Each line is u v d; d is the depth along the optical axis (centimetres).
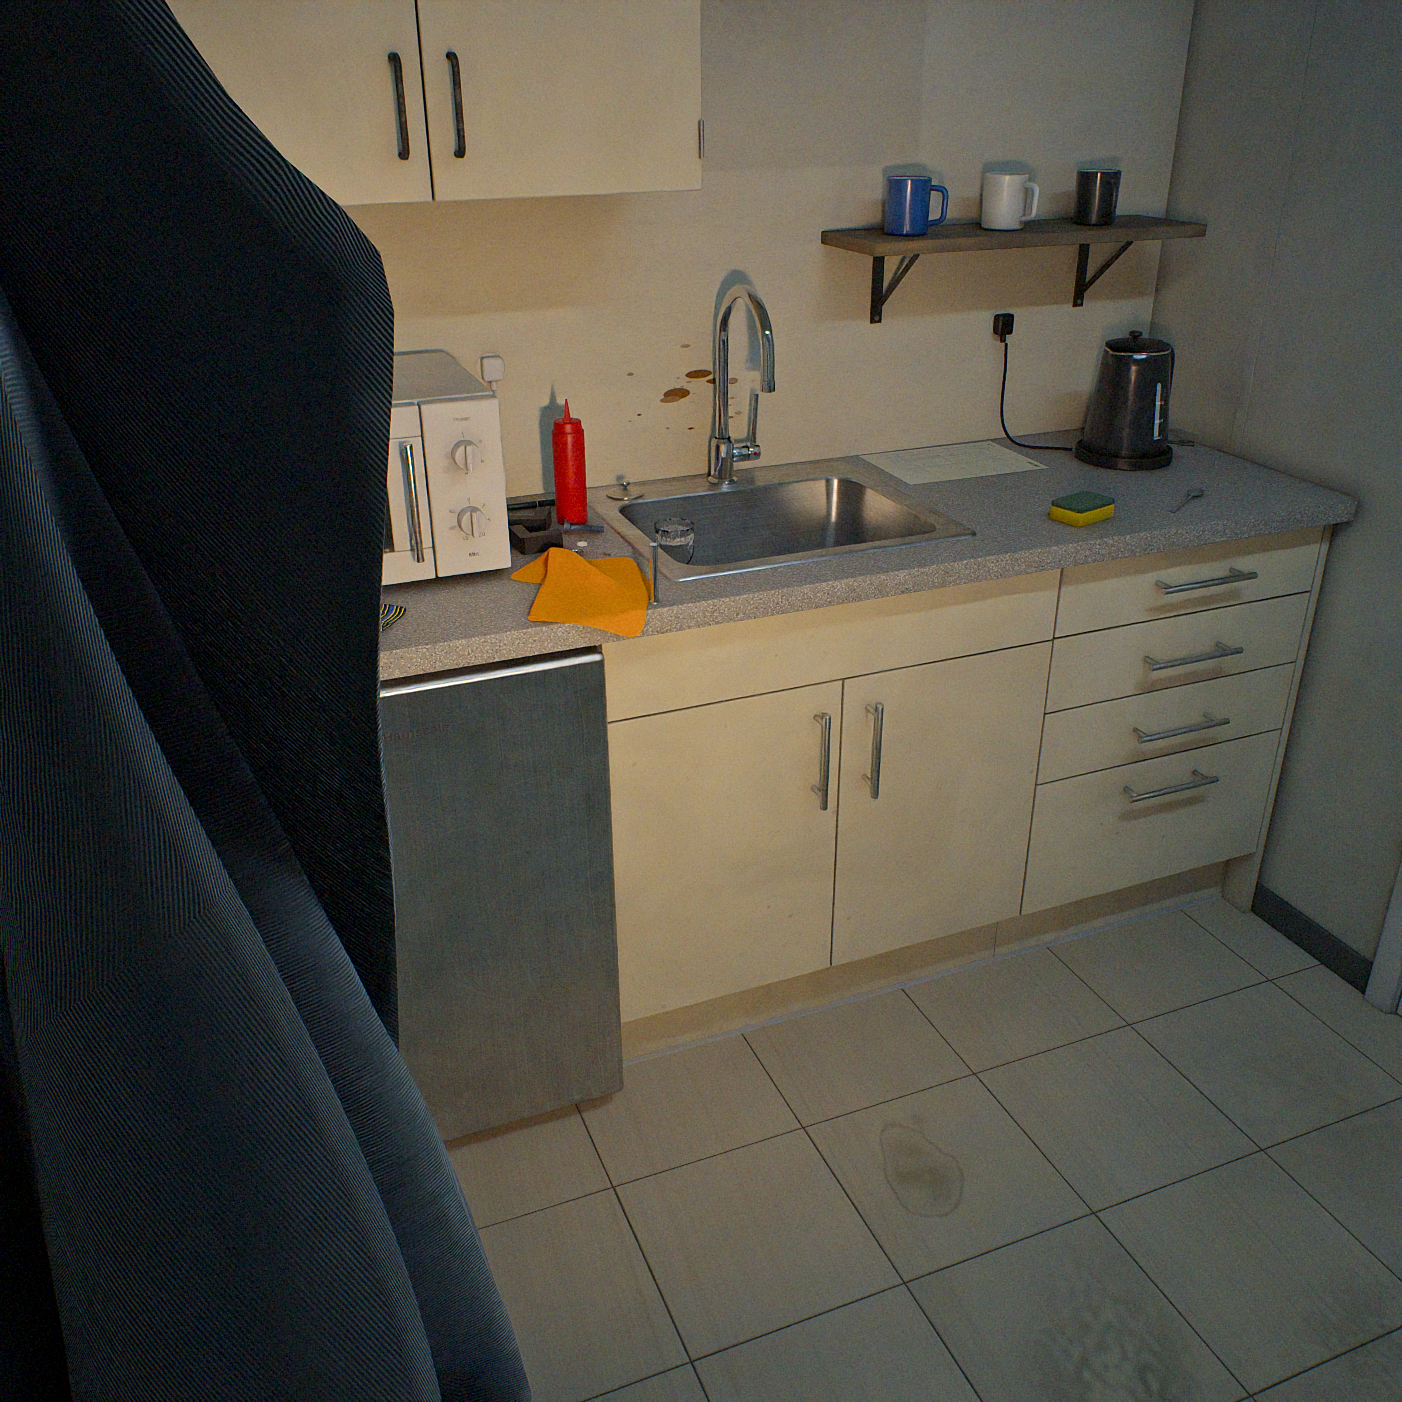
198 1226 26.1
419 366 200.9
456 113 170.3
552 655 180.8
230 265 24.8
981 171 239.2
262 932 30.0
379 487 27.2
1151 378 237.1
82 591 23.1
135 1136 25.3
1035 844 235.8
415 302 210.6
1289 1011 240.0
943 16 224.5
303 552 27.5
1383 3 205.5
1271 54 227.4
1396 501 219.5
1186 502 224.4
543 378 223.7
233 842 29.1
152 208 24.0
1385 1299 183.5
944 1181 204.0
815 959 226.5
